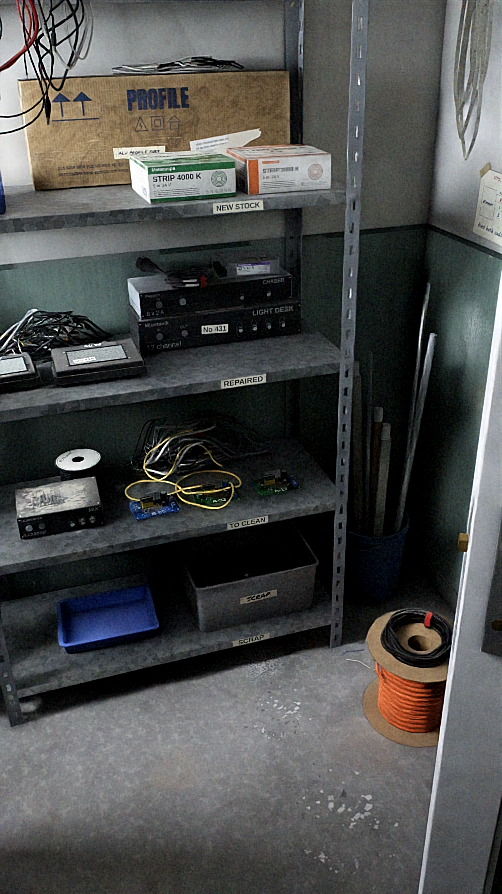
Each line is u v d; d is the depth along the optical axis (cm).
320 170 166.1
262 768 192.8
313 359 187.8
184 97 175.1
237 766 193.5
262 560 238.1
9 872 170.2
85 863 171.7
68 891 166.1
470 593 93.5
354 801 184.0
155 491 205.4
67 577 237.6
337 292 221.5
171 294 188.4
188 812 182.3
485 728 103.3
